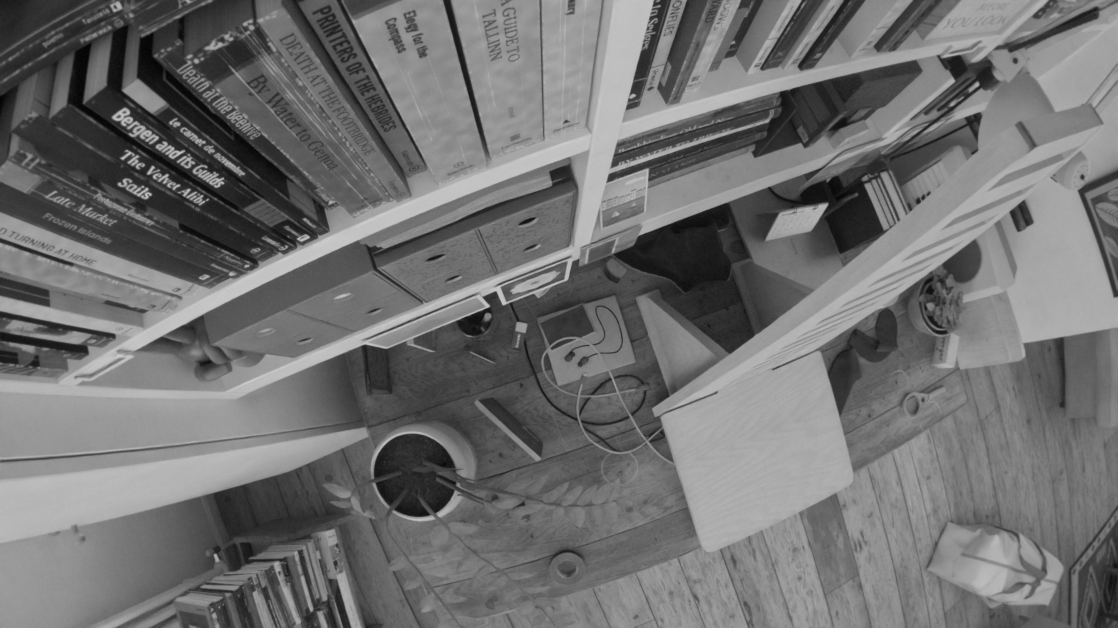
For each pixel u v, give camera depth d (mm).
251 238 300
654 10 246
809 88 612
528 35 231
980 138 523
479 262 570
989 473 1683
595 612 1626
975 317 1117
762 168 682
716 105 377
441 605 934
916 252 344
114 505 593
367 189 314
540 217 504
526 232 533
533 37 234
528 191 445
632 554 955
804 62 355
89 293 243
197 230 257
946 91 594
